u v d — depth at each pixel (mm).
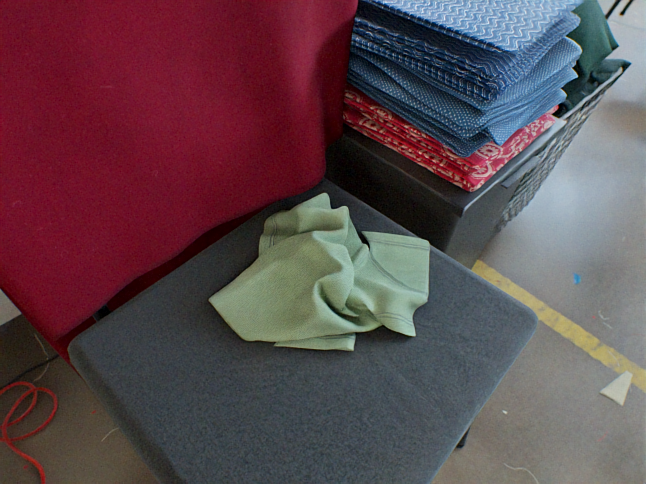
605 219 1240
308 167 565
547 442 845
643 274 1114
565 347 977
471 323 494
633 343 986
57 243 392
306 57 500
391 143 669
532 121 637
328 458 400
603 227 1219
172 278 529
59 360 940
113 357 461
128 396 434
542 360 955
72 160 369
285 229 571
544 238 1189
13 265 375
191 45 407
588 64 807
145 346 470
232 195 530
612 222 1232
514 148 648
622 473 812
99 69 346
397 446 407
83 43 329
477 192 615
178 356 463
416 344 476
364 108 666
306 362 460
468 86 522
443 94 557
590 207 1271
